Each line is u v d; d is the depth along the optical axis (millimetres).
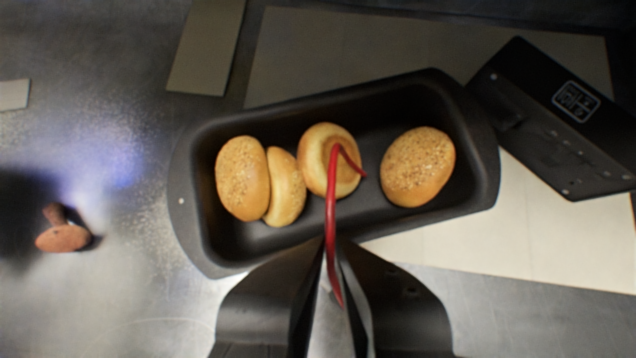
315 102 224
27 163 293
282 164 215
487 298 251
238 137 230
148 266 264
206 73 313
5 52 330
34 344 248
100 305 255
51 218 259
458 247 262
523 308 249
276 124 238
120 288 259
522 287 253
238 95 309
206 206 212
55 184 286
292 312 68
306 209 273
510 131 265
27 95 313
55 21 340
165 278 260
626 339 241
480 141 212
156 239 270
